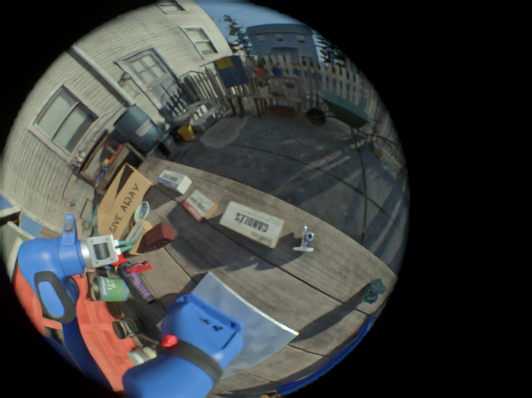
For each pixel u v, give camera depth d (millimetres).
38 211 700
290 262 191
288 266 189
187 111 2246
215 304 210
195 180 414
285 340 94
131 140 1580
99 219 503
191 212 334
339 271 113
